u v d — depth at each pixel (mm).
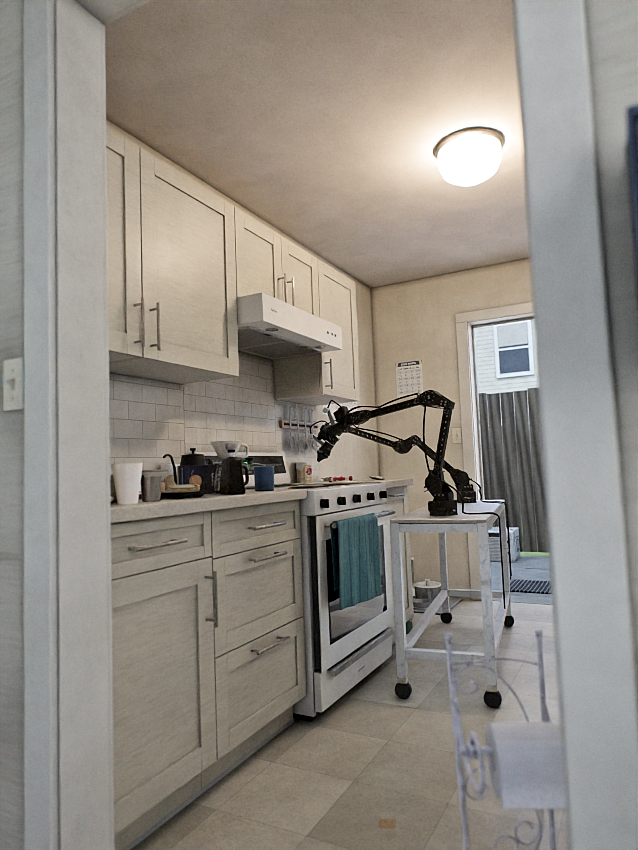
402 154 2736
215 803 1764
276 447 3326
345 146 2649
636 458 709
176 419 2609
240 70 2121
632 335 718
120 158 2007
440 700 2468
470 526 2434
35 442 1205
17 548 1243
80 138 1300
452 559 4357
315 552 2327
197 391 2750
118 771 1476
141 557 1594
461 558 4326
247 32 1938
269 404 3292
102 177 1355
